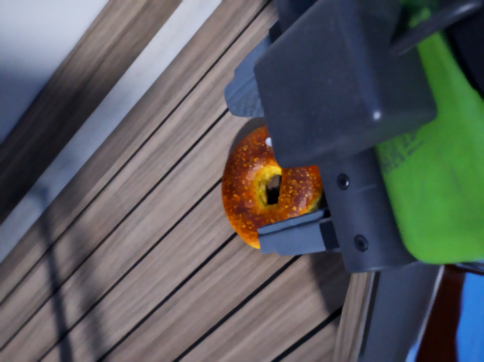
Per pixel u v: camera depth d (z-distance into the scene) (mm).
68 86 435
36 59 398
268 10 389
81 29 400
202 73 420
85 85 445
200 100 415
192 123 415
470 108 84
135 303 412
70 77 428
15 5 352
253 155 334
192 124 415
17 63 391
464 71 83
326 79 87
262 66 106
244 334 343
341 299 306
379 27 85
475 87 83
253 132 345
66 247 484
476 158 84
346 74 83
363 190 109
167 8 428
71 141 500
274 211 323
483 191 83
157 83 453
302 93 94
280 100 101
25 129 447
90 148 503
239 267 357
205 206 388
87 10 389
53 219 508
